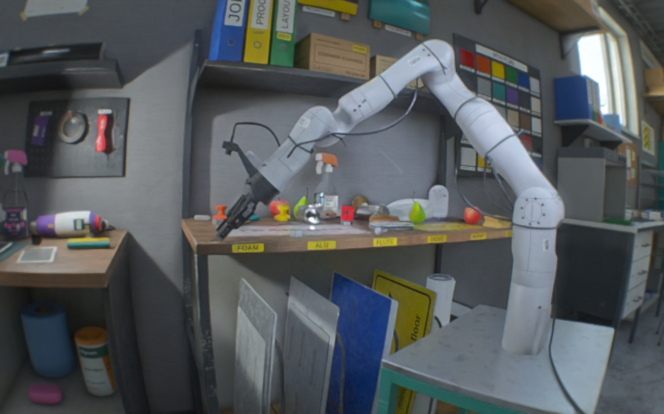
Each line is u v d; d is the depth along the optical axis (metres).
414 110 1.705
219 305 1.393
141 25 1.176
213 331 1.389
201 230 1.027
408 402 1.306
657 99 3.161
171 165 1.300
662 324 2.275
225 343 1.413
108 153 1.173
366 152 1.651
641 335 2.164
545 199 0.633
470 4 1.876
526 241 0.664
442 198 1.737
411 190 1.775
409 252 1.763
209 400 0.871
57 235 0.938
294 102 1.487
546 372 0.578
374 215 1.312
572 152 2.147
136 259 1.267
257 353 1.104
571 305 2.180
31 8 0.932
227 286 1.402
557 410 0.449
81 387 0.845
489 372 0.607
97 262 0.722
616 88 3.422
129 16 1.147
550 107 2.274
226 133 1.381
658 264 3.518
